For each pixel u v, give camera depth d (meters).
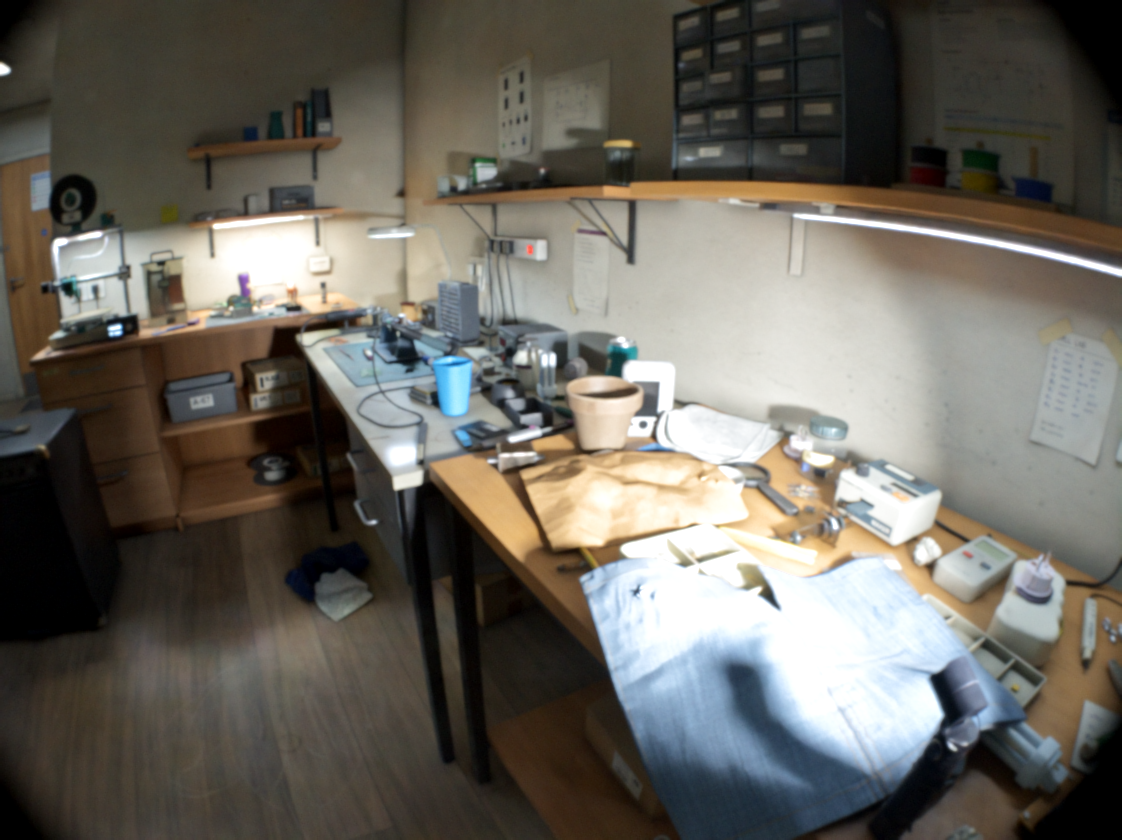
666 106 1.024
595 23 1.142
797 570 0.558
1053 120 0.430
